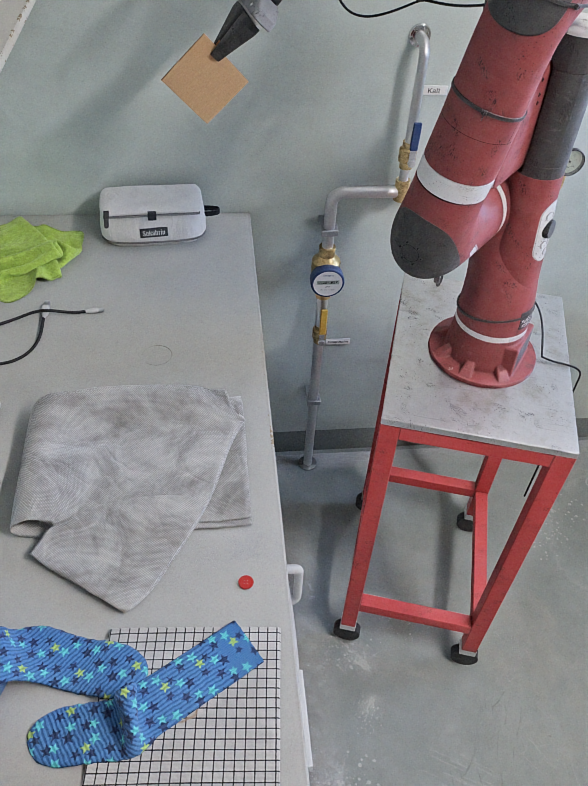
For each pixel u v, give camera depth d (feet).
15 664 2.814
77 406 3.697
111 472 3.545
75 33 4.448
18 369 4.120
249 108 4.905
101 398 3.746
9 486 3.528
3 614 3.050
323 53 4.693
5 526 3.363
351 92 4.899
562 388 4.349
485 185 3.135
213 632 3.015
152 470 3.569
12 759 2.647
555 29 2.589
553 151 3.448
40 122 4.822
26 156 4.982
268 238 5.674
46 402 3.702
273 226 5.599
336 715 5.680
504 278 3.967
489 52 2.722
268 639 3.003
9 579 3.169
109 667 2.871
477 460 7.658
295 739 2.747
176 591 3.168
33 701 2.800
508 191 3.697
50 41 4.466
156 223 4.935
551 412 4.197
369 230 5.720
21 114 4.771
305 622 6.232
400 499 7.236
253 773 2.639
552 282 6.313
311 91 4.865
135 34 4.489
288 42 4.620
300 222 5.599
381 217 5.644
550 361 4.500
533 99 3.223
